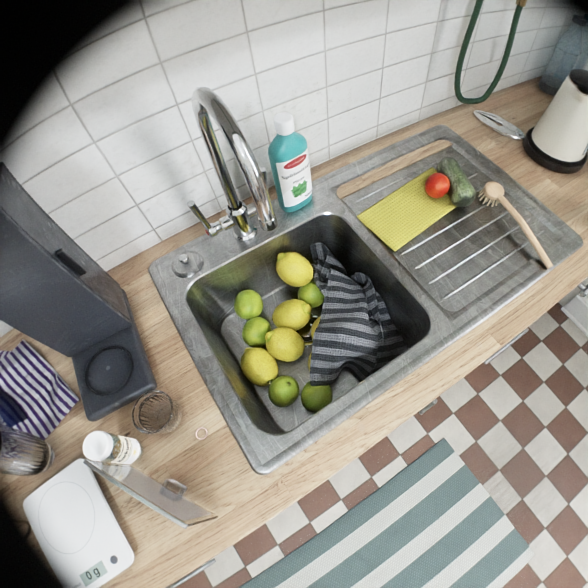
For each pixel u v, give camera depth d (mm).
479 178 834
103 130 487
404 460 1394
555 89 989
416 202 788
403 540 1261
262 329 765
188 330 640
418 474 1366
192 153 618
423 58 749
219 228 676
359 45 634
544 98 1005
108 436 466
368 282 795
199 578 1188
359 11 573
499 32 802
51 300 464
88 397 553
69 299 484
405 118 883
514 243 748
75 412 570
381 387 598
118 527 479
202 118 474
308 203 779
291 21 524
